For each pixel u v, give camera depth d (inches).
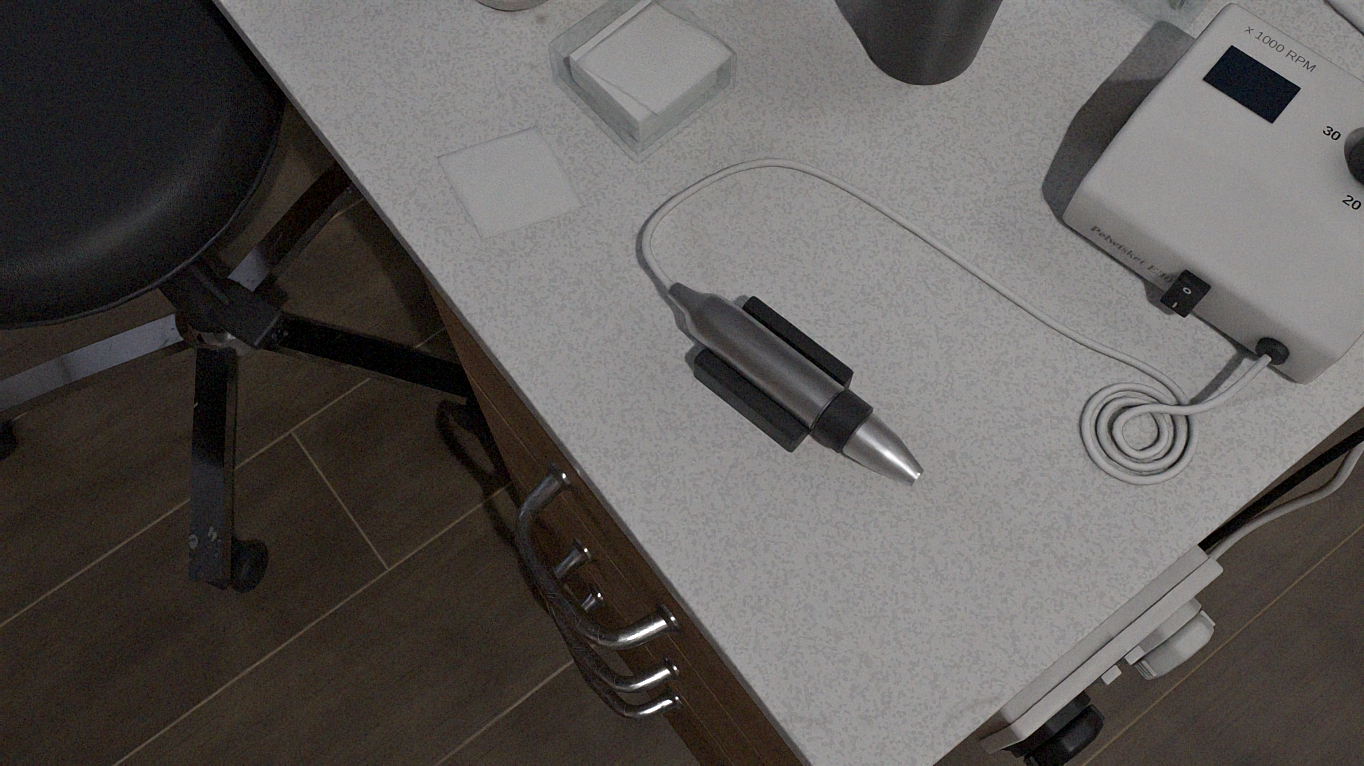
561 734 50.81
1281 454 23.41
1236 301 23.02
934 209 25.21
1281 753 50.42
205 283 38.71
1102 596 22.52
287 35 26.73
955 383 23.93
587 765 50.39
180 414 55.62
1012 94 26.11
